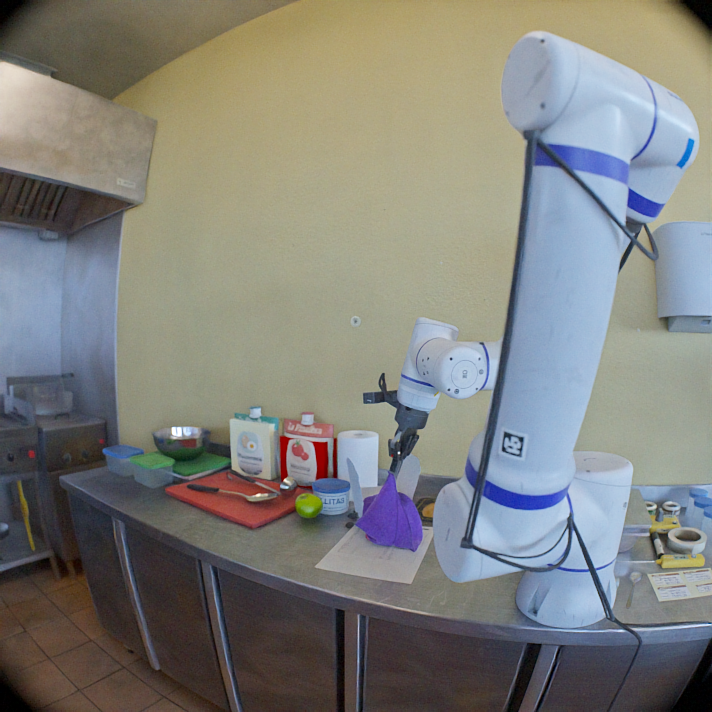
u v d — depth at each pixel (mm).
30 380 2116
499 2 1136
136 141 1809
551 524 523
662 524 808
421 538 959
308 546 935
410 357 937
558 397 449
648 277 1010
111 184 1716
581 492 562
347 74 1419
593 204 371
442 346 811
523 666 598
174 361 1809
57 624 1326
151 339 1884
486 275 1231
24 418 1758
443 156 1274
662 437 993
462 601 680
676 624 451
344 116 1428
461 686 638
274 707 851
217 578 911
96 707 904
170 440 1428
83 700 914
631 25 923
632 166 414
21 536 1744
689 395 955
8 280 1958
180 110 1838
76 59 1635
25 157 1260
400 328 1353
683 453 958
